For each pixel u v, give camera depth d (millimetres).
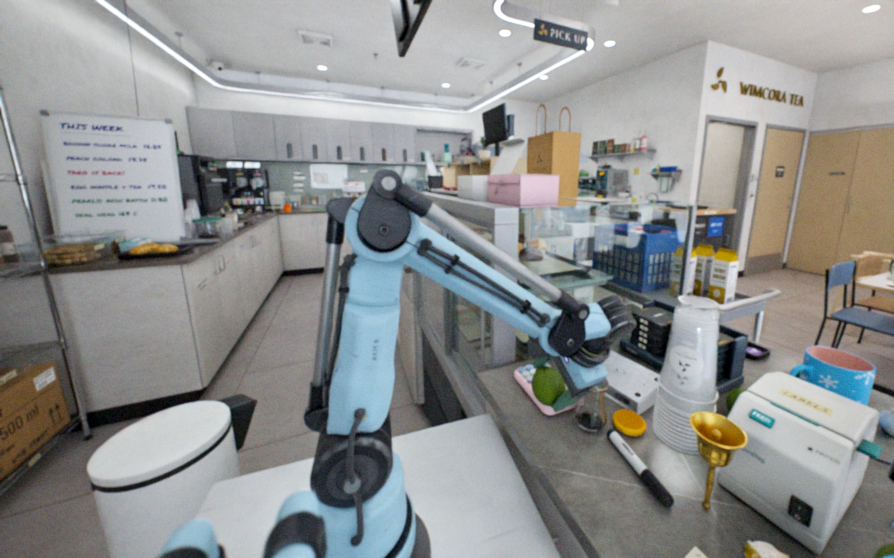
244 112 4363
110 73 2802
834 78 4563
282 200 4717
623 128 4820
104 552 1195
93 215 2099
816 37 3551
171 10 2931
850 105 4439
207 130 4234
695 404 536
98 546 1214
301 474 557
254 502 508
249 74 4647
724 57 3798
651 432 595
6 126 1411
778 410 450
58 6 2321
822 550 398
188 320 1882
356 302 336
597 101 5266
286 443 1693
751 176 4441
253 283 3072
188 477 925
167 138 2241
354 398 317
